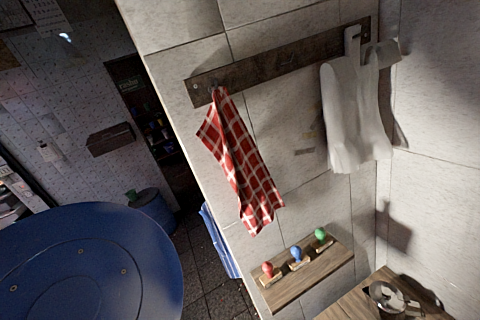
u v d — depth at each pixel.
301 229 0.689
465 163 0.503
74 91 2.132
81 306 0.244
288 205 0.628
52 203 2.380
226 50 0.418
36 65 1.966
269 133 0.520
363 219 0.817
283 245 0.680
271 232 0.638
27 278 0.244
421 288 0.794
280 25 0.443
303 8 0.451
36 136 2.135
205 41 0.398
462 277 0.633
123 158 2.520
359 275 0.957
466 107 0.458
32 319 0.225
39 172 2.243
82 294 0.249
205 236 2.422
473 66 0.424
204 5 0.378
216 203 0.528
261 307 0.745
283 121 0.525
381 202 0.787
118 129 2.278
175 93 0.408
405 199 0.688
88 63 2.103
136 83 4.250
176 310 0.293
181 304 0.301
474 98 0.442
